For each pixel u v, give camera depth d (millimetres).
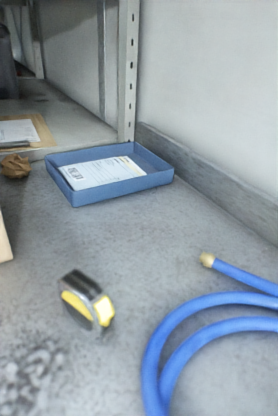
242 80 474
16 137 782
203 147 598
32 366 286
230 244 465
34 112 997
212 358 304
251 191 479
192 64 564
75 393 268
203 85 553
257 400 272
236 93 491
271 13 403
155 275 399
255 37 434
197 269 414
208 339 310
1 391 264
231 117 514
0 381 271
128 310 349
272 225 459
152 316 344
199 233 484
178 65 601
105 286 378
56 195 555
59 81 1335
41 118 936
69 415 252
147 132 718
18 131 821
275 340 326
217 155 569
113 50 823
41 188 574
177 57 597
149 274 400
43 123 895
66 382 275
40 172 630
